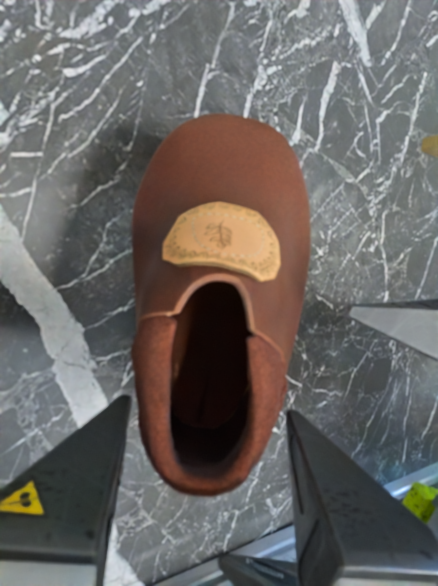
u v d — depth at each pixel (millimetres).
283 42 340
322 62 358
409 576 103
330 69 362
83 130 283
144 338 137
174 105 307
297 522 133
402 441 448
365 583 102
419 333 140
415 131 411
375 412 426
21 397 283
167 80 303
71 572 95
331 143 370
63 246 285
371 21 375
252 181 170
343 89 370
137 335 140
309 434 146
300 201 182
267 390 135
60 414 295
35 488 108
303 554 126
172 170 176
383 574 102
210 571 347
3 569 93
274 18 334
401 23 390
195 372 183
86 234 290
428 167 423
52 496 107
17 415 283
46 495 107
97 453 123
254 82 333
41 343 285
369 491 124
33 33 265
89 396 302
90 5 277
